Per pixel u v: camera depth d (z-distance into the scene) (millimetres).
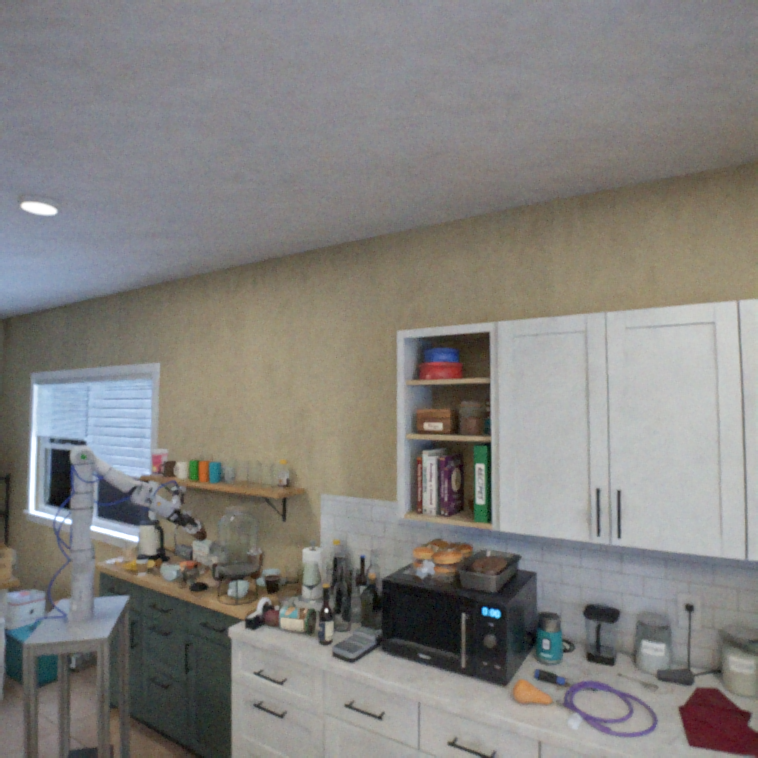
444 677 1715
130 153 1722
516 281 2185
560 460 1737
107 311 3888
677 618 1780
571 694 1574
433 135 1620
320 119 1530
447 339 2251
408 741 1653
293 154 1745
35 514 4268
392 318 2508
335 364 2678
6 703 2963
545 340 1787
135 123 1536
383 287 2546
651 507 1579
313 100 1432
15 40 1158
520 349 1833
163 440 3420
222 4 1073
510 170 1857
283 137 1633
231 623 2356
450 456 2079
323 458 2685
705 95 1373
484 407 2220
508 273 2206
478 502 1917
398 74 1317
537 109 1468
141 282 3513
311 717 1872
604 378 1669
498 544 2153
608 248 1992
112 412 3790
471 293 2293
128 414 3663
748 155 1697
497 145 1679
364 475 2543
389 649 1866
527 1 1063
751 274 1731
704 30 1127
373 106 1462
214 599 2424
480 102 1438
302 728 1901
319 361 2737
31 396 4467
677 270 1857
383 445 2494
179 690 2532
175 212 2258
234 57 1246
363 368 2583
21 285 3562
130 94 1389
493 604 1669
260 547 2891
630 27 1129
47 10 1070
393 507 2435
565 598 1994
